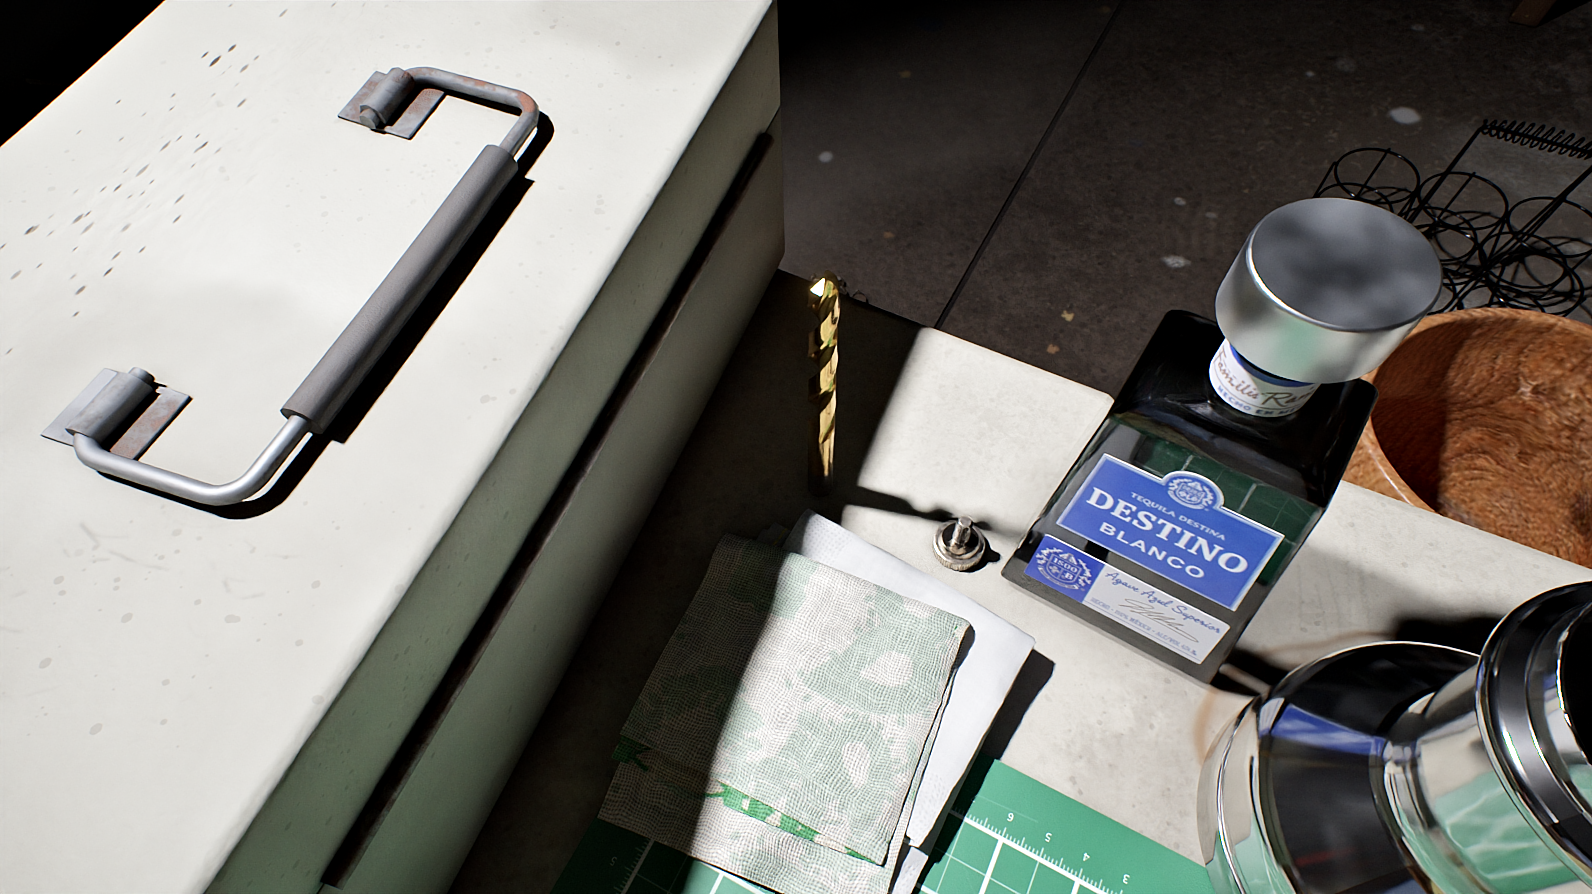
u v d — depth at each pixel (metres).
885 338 0.457
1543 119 1.545
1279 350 0.247
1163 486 0.304
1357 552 0.404
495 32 0.352
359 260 0.303
